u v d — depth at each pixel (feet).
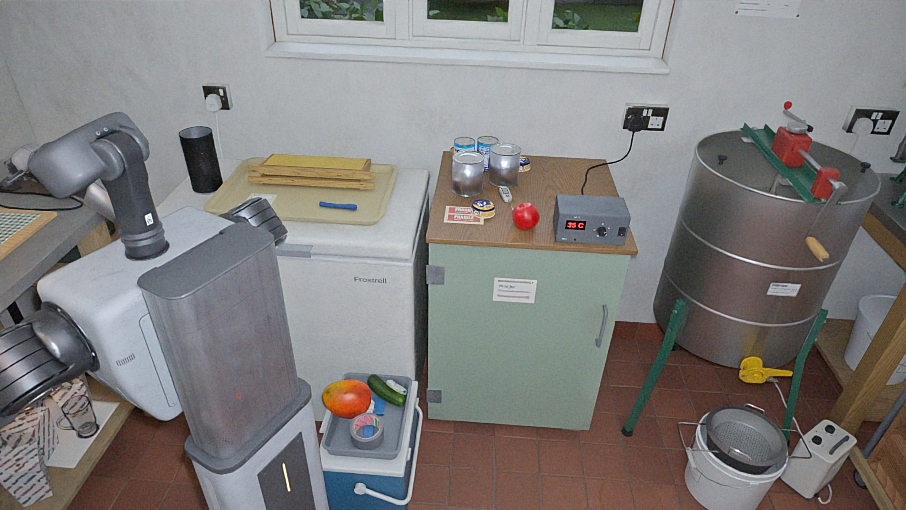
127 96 7.202
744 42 6.319
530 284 5.932
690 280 6.131
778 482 6.759
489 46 6.893
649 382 6.851
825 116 6.694
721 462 6.014
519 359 6.525
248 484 3.382
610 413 7.576
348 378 6.359
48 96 7.277
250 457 3.308
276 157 6.693
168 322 2.707
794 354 6.304
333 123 7.203
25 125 7.447
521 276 5.886
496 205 6.121
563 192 6.399
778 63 6.411
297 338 6.420
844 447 6.319
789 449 7.151
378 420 5.755
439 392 6.908
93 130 2.756
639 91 6.703
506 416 7.066
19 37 6.883
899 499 6.018
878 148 6.857
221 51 6.802
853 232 5.426
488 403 6.961
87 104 7.300
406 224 5.939
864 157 6.931
